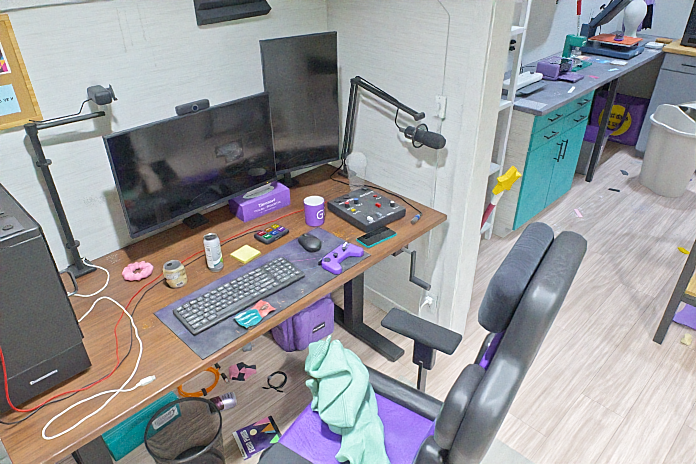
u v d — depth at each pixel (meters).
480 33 1.699
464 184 1.990
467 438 0.861
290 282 1.688
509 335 0.871
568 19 3.807
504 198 3.156
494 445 2.019
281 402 2.203
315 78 1.983
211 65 1.891
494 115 1.906
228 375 2.333
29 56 1.474
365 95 2.204
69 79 1.571
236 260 1.819
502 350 0.887
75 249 1.719
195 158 1.754
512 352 0.873
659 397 2.209
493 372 0.875
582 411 2.151
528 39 3.494
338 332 2.563
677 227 3.370
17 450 1.186
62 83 1.561
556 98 2.941
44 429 1.229
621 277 2.923
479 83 1.774
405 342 2.501
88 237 1.805
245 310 1.588
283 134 2.027
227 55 1.922
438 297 2.370
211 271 1.764
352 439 1.442
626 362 2.380
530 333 0.843
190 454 1.992
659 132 3.622
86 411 1.277
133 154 1.591
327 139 2.141
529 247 0.933
